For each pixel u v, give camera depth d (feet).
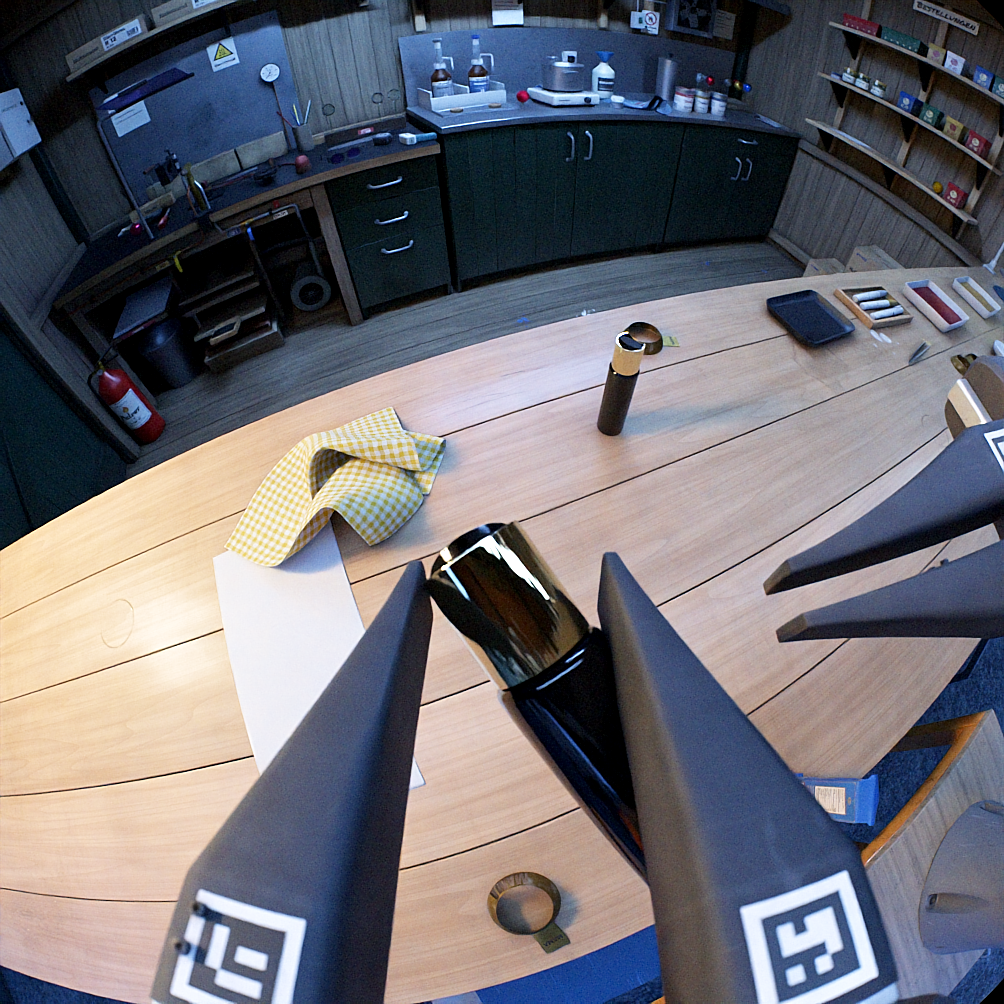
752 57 5.256
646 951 2.074
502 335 6.286
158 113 3.745
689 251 7.541
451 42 4.563
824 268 6.083
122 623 1.348
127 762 1.086
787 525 1.428
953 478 0.263
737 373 1.810
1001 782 0.951
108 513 1.604
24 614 1.356
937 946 0.603
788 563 0.298
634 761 0.250
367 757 0.205
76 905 0.752
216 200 4.370
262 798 0.176
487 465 1.613
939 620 0.236
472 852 0.996
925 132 3.236
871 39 2.639
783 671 1.180
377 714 0.230
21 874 0.750
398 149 4.521
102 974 0.611
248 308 5.972
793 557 0.298
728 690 1.174
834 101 4.424
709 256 7.467
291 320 6.875
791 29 4.041
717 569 1.368
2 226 2.740
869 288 2.191
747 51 5.195
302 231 6.677
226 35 3.263
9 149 2.157
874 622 0.257
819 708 1.102
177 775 1.083
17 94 1.890
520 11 4.307
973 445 0.263
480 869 0.970
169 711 1.190
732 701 0.215
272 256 6.554
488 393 1.786
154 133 3.963
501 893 0.896
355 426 1.697
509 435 1.675
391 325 6.558
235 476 1.653
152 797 1.034
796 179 6.305
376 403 1.793
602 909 0.885
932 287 2.288
